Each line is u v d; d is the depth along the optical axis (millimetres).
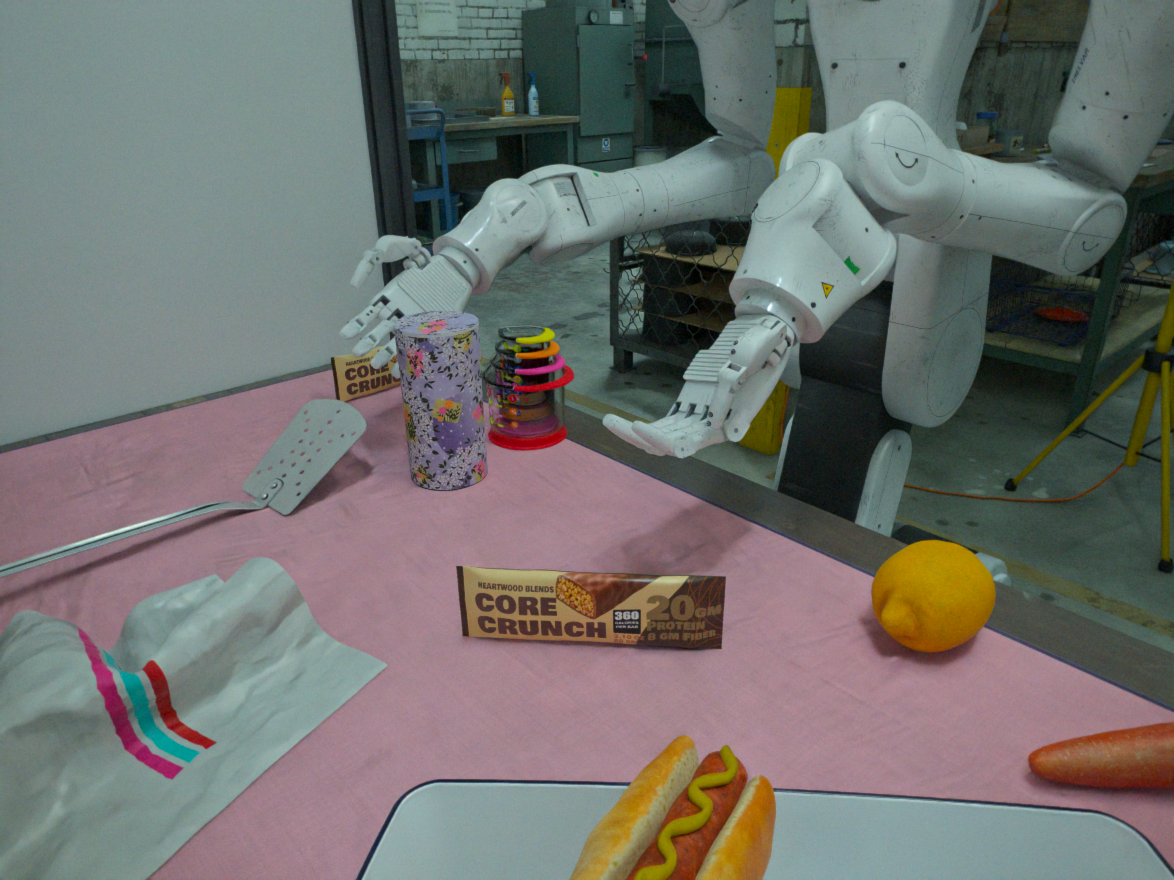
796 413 1020
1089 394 2759
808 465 1014
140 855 438
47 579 686
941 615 549
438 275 892
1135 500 2394
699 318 3228
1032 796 472
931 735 515
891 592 570
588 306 4381
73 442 938
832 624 618
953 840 391
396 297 869
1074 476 2536
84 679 468
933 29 768
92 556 717
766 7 984
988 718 528
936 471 2579
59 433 964
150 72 926
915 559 572
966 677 563
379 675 573
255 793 481
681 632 583
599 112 5676
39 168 883
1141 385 3229
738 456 2695
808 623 619
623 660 584
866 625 616
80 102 891
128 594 665
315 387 1089
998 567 1271
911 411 922
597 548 719
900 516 2328
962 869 391
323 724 531
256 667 562
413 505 793
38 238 901
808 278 607
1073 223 781
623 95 5777
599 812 402
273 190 1054
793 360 1005
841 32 832
